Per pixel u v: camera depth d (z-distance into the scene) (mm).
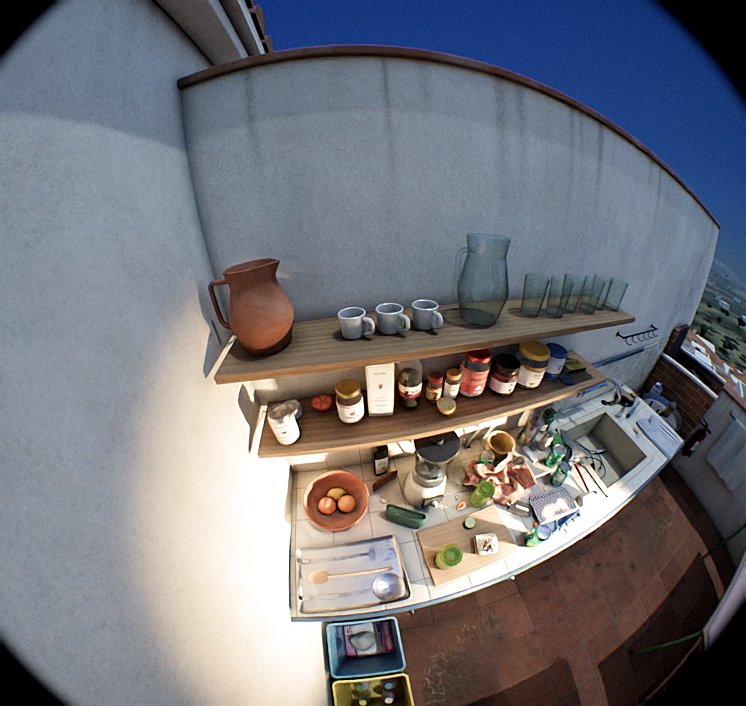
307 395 791
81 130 113
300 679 337
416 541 718
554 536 601
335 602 547
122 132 184
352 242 554
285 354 505
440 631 816
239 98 331
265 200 473
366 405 741
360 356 476
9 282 80
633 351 978
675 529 648
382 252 576
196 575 255
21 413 90
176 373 368
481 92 360
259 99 342
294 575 630
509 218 550
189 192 411
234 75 295
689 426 800
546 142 425
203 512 344
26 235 91
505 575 541
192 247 443
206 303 504
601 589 671
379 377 614
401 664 546
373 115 395
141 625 111
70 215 143
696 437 840
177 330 384
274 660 303
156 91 217
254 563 449
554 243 596
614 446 933
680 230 560
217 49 303
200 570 270
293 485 960
